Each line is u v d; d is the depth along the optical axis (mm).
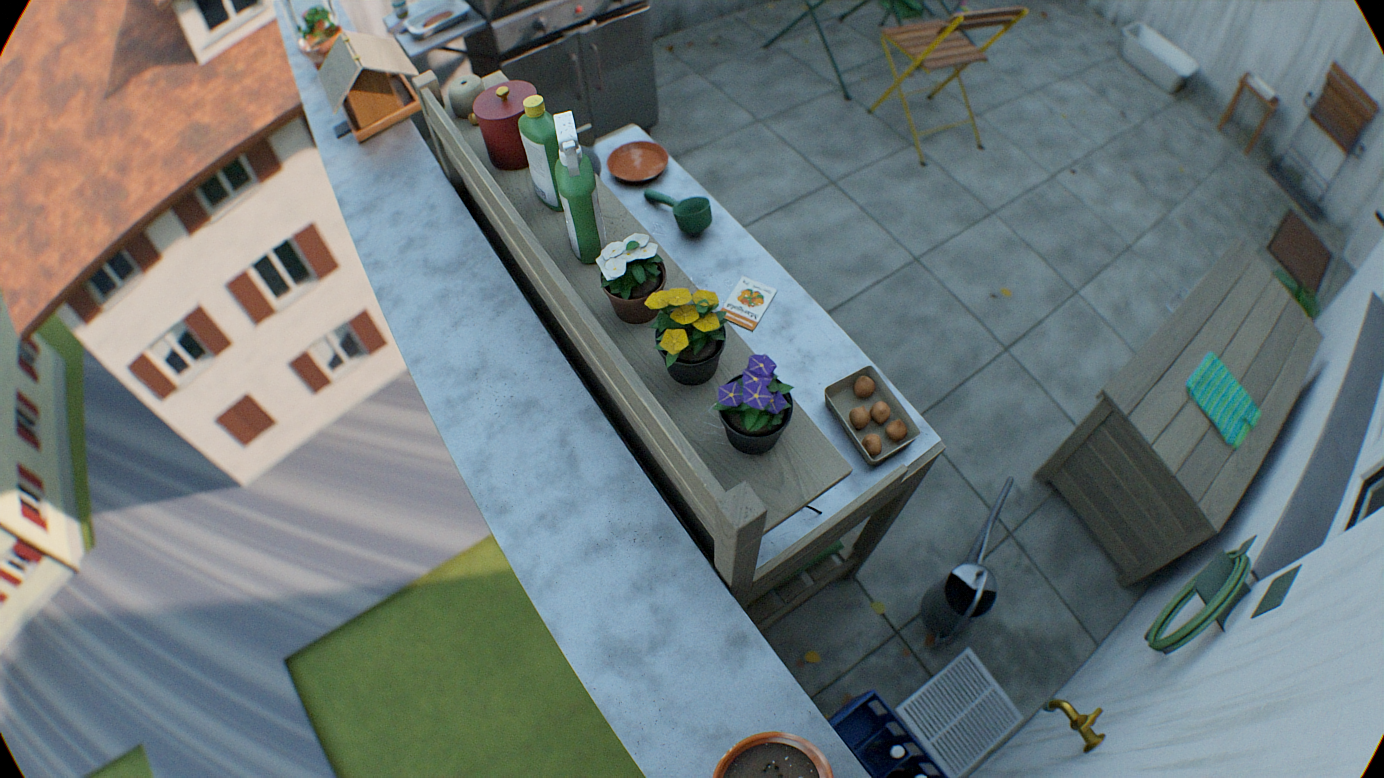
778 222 2670
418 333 1235
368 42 1487
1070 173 2840
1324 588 734
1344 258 2649
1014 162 2863
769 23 3442
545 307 1328
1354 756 359
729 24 3439
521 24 2050
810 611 1941
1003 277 2523
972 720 1740
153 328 10508
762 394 799
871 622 1915
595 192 955
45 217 7327
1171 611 1290
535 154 1019
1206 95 3310
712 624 969
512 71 2221
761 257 1475
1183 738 817
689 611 979
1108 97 3196
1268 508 1341
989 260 2566
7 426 12595
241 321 12155
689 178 1602
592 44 2326
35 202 7156
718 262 1470
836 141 2913
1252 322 1726
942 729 1735
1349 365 1299
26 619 12658
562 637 962
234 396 13253
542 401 1156
